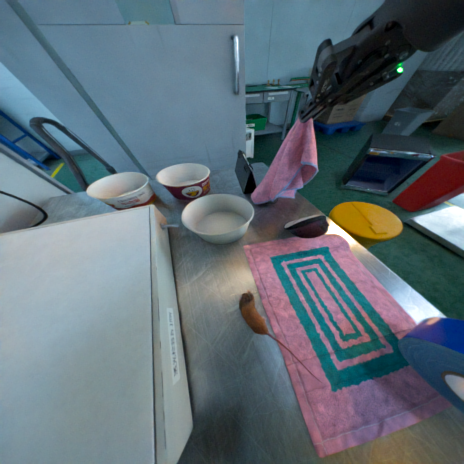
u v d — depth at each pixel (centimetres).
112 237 26.9
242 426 16.5
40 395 14.1
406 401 17.1
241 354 20.5
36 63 79.0
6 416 13.3
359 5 199.3
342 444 15.3
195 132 127.1
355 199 154.1
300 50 220.2
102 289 20.7
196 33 84.1
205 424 16.6
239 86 106.0
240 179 47.3
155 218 30.5
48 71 82.1
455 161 102.1
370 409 16.7
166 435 12.5
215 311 24.1
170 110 109.8
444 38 12.0
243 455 15.2
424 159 117.4
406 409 16.7
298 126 25.1
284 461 15.0
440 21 11.0
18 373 15.2
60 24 70.9
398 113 217.2
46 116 203.8
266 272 27.9
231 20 83.8
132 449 12.0
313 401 17.3
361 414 16.5
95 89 91.0
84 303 19.5
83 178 74.8
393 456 15.0
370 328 21.7
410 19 11.3
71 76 93.8
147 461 11.6
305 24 199.9
